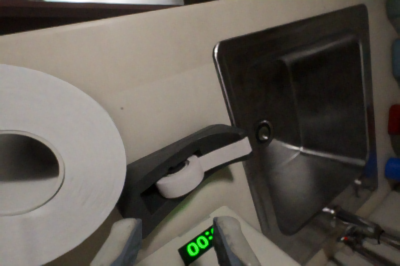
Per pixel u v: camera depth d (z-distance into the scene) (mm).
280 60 536
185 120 243
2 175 123
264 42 284
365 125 457
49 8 251
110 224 216
